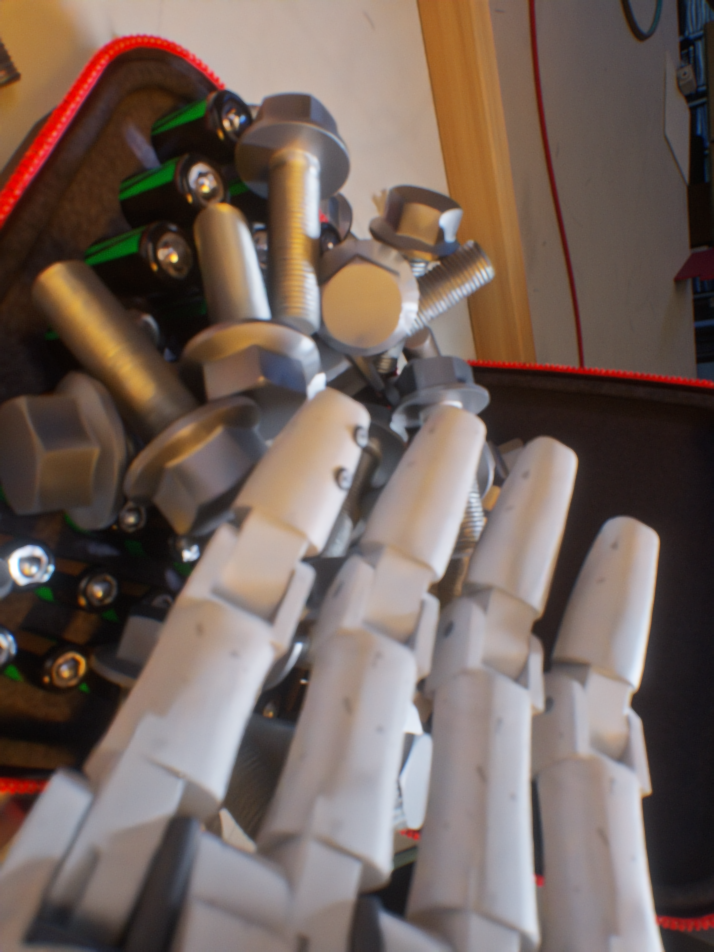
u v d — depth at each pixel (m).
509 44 0.400
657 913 0.161
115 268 0.128
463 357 0.355
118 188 0.138
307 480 0.083
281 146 0.131
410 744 0.123
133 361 0.099
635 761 0.091
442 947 0.060
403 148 0.302
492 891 0.065
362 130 0.275
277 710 0.166
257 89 0.224
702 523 0.207
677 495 0.213
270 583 0.077
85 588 0.118
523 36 0.418
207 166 0.133
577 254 0.514
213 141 0.137
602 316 0.574
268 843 0.063
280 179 0.131
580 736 0.088
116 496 0.096
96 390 0.096
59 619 0.131
